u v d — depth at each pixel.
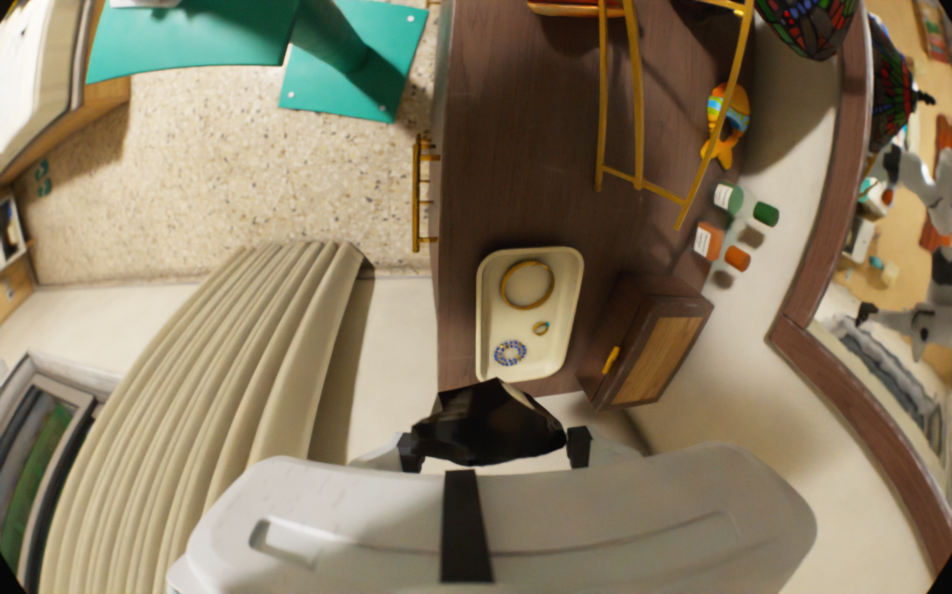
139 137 0.704
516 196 0.327
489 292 0.375
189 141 0.809
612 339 0.404
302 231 1.117
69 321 0.601
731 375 0.395
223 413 0.428
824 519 0.146
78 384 0.451
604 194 0.341
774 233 0.314
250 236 1.075
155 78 0.606
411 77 0.911
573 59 0.256
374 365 0.789
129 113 0.625
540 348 0.437
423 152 1.059
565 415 0.686
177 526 0.216
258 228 1.067
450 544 0.058
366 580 0.053
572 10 0.203
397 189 1.112
